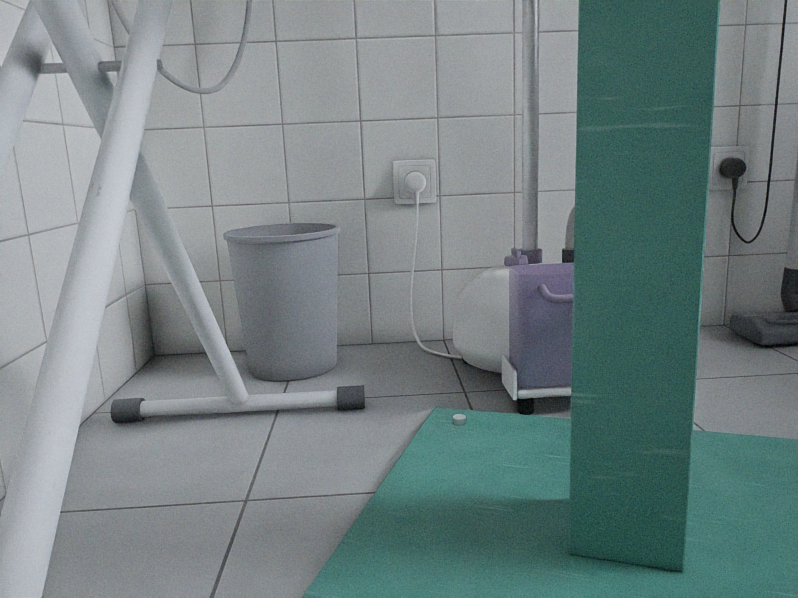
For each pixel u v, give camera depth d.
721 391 1.003
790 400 0.957
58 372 0.338
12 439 0.797
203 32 1.184
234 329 1.310
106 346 1.086
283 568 0.616
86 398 1.003
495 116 1.243
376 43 1.203
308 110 1.224
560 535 0.628
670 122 0.490
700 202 0.496
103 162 0.420
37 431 0.320
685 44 0.476
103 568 0.627
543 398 1.005
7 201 0.813
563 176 1.274
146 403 0.975
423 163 1.246
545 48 1.220
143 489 0.776
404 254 1.293
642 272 0.521
